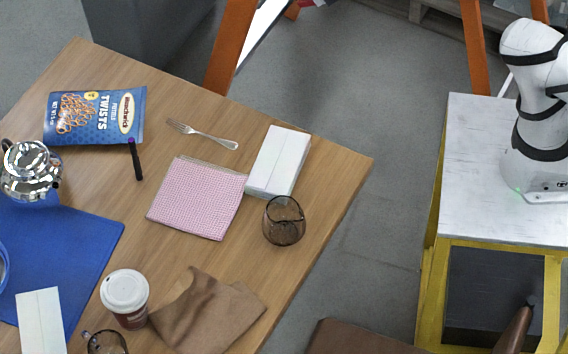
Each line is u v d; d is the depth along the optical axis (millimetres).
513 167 2151
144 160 2250
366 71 3374
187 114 2324
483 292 2607
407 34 3470
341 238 3002
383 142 3204
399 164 3155
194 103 2343
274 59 3406
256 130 2296
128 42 3181
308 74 3367
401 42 3449
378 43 3446
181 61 3405
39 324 2005
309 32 3477
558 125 2003
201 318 2006
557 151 2066
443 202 2158
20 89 3343
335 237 3004
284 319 2848
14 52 3441
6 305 2034
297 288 2077
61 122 2257
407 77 3358
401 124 3245
